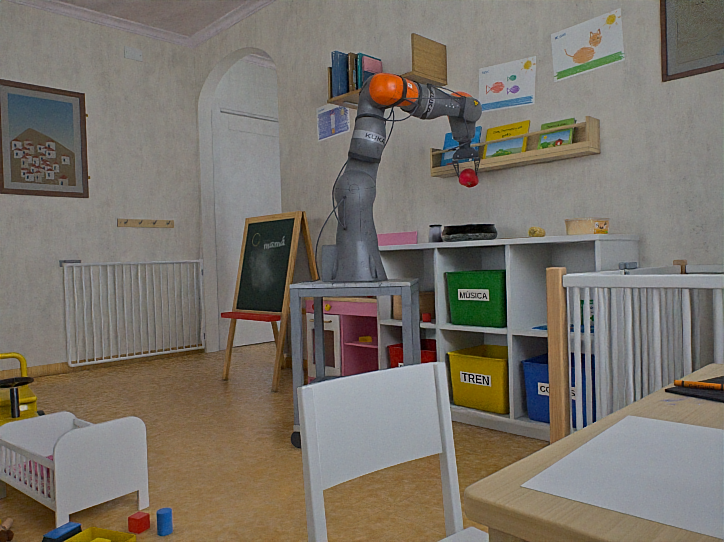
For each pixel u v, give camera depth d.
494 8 2.690
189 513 1.657
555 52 2.483
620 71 2.293
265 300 3.400
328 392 0.819
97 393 3.297
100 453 1.602
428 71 2.789
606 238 2.030
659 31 2.185
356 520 1.580
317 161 3.634
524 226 2.618
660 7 2.165
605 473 0.550
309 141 3.684
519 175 2.627
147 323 4.361
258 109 5.123
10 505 1.754
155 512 1.671
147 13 4.168
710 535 0.425
